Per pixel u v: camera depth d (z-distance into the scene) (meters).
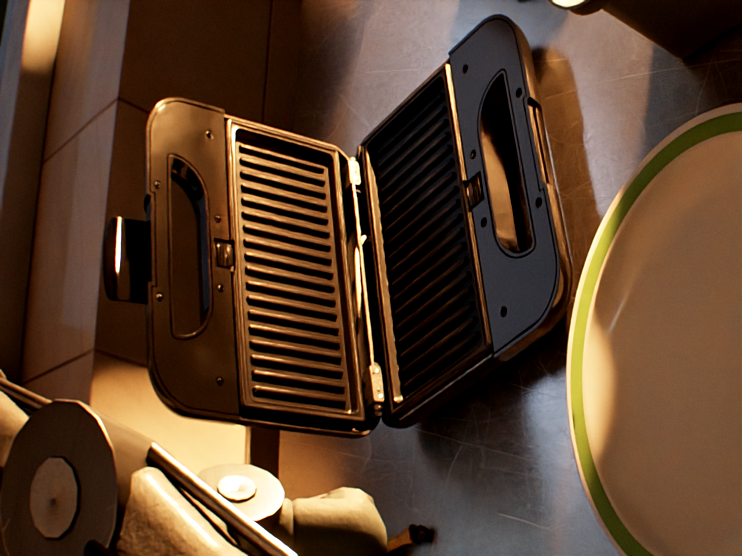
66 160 1.104
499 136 0.876
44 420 0.120
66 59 1.167
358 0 1.070
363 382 0.876
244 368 0.798
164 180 0.815
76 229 1.048
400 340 0.873
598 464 0.735
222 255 0.827
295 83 1.251
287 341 0.843
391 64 1.012
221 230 0.835
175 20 1.116
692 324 0.724
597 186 0.814
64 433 0.119
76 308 1.012
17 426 0.127
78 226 1.046
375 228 0.917
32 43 1.163
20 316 1.098
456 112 0.879
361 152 0.956
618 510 0.716
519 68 0.840
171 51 1.105
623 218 0.763
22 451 0.120
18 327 1.093
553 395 0.802
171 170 0.840
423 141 0.903
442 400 0.838
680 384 0.721
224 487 0.171
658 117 0.788
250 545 0.166
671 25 0.739
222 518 0.122
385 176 0.928
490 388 0.845
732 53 0.755
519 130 0.827
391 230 0.910
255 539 0.121
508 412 0.828
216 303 0.805
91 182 1.043
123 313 1.003
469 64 0.880
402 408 0.850
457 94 0.882
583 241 0.812
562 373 0.800
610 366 0.758
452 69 0.893
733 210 0.720
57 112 1.153
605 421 0.748
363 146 0.950
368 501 0.181
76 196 1.064
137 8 1.075
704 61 0.770
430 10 0.989
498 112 0.874
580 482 0.769
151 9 1.090
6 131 1.135
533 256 0.791
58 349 1.027
